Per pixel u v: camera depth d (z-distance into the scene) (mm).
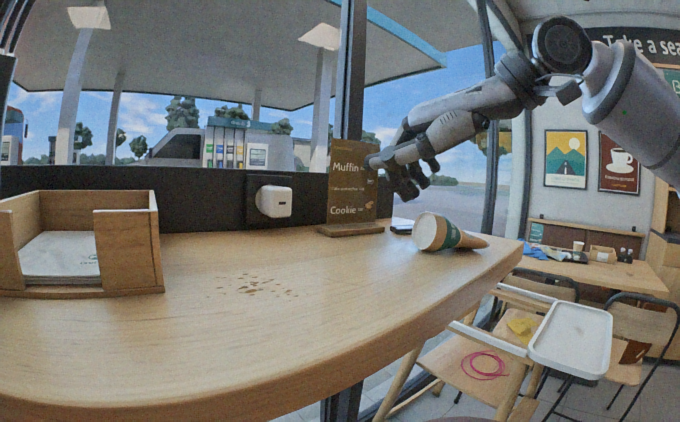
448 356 730
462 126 320
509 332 961
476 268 280
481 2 1246
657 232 867
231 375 102
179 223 353
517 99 277
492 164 1321
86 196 239
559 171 1763
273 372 110
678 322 219
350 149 449
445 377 623
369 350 149
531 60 246
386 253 342
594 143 1482
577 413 589
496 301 937
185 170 354
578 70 204
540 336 486
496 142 1301
